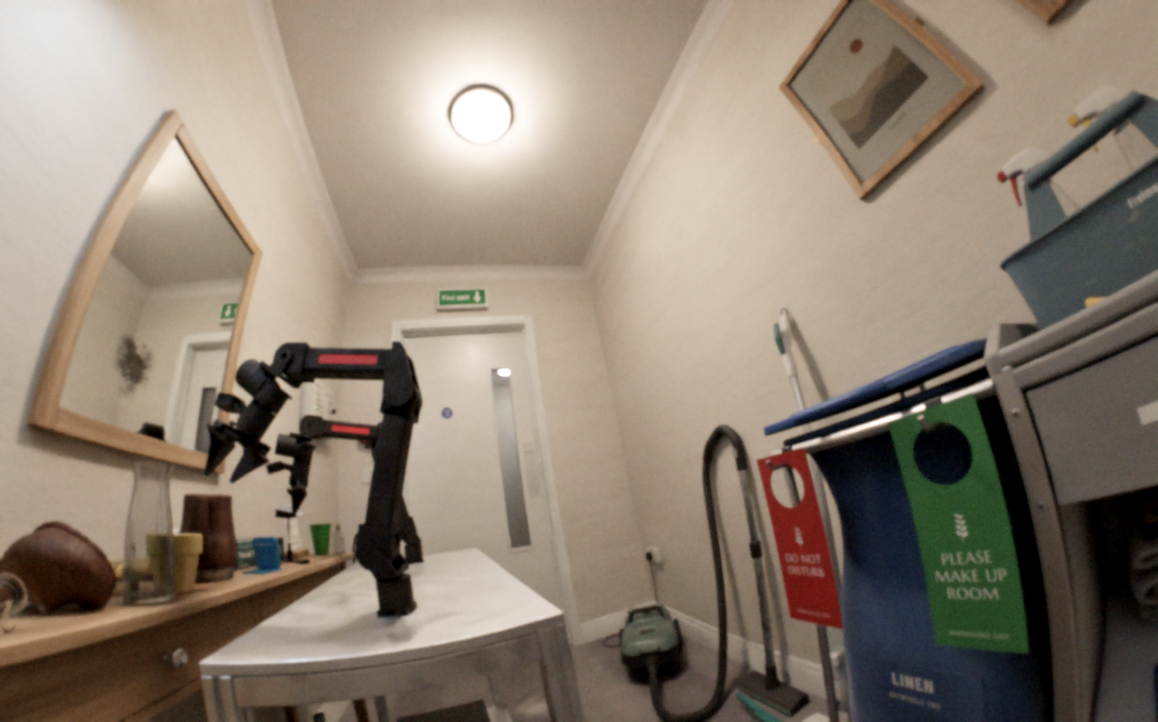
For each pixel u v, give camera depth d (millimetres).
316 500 1388
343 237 1842
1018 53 327
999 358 195
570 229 2313
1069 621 113
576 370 2461
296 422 1297
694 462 1577
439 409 2133
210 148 665
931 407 244
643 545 2099
